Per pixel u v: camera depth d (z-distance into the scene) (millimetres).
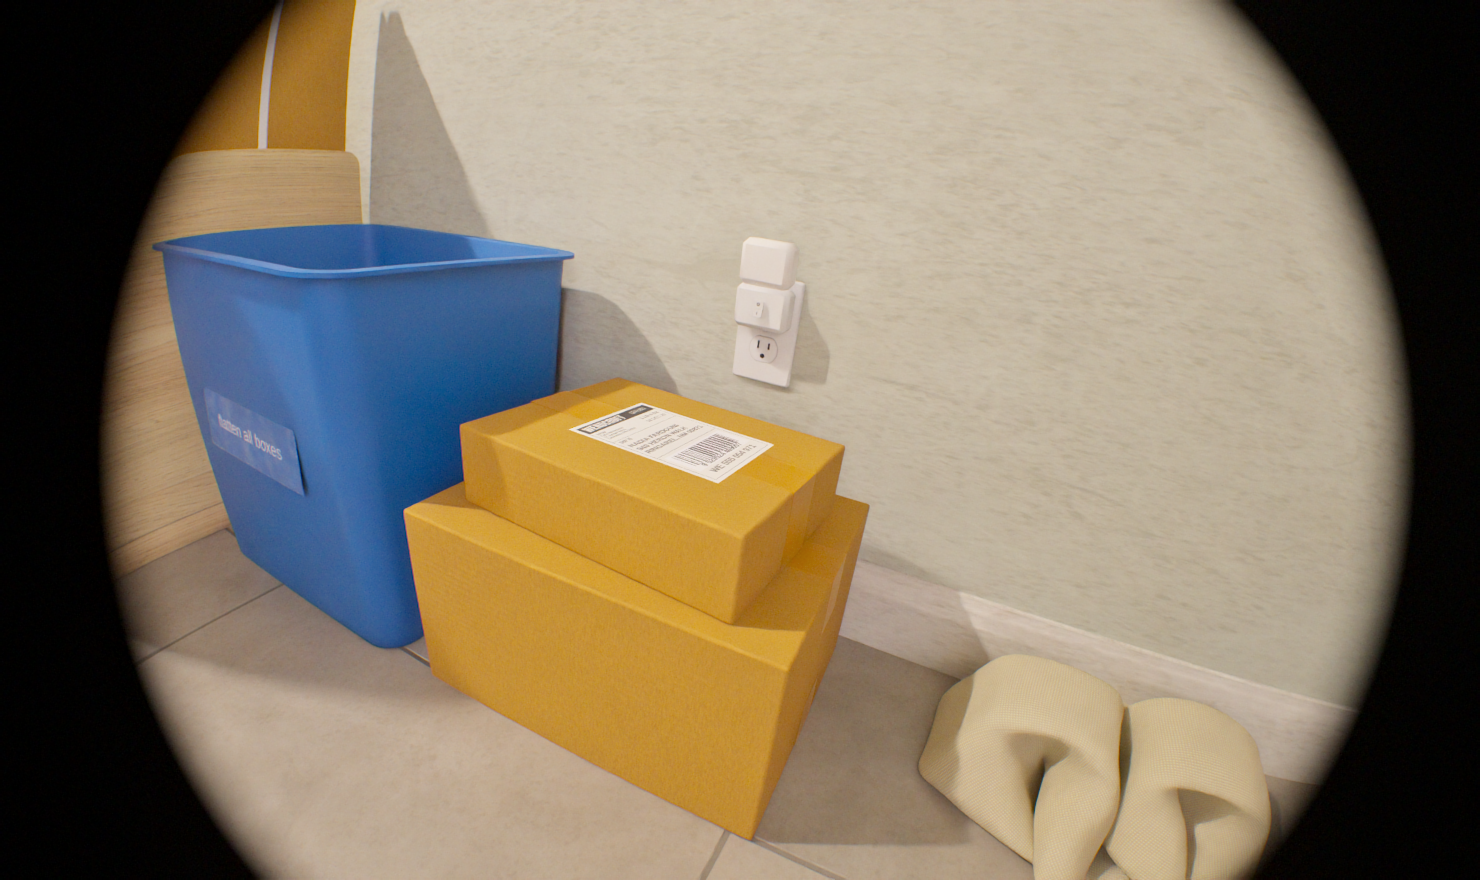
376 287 432
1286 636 506
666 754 449
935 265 536
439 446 546
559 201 675
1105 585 568
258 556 634
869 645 691
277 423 488
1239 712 535
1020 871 443
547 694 483
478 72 660
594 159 639
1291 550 483
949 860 449
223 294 456
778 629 404
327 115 692
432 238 718
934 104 490
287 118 643
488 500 487
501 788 459
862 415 614
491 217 723
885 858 447
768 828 463
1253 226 421
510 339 591
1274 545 489
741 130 565
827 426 634
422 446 527
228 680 492
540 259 577
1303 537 475
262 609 589
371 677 539
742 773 422
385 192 786
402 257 749
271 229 631
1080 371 516
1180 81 407
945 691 636
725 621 401
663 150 603
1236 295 443
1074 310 501
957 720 539
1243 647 528
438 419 535
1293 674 513
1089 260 483
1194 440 493
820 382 620
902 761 542
